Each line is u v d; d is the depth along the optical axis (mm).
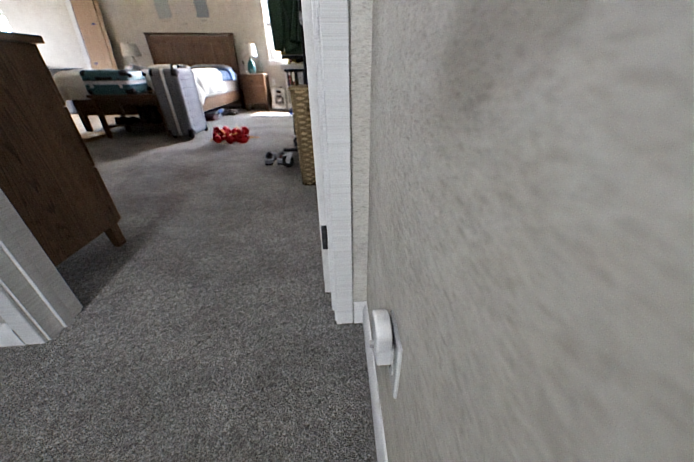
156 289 1037
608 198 74
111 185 1942
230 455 595
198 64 4661
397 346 355
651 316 64
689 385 58
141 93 3107
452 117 171
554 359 95
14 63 877
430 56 207
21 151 888
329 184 655
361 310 872
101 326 890
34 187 922
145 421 652
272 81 5255
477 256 146
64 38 4695
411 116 266
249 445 610
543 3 94
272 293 1018
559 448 94
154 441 617
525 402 111
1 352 810
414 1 242
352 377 743
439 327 209
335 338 849
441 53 185
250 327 886
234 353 806
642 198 65
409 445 328
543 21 94
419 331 266
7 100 855
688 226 57
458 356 176
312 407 678
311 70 652
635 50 66
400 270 343
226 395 703
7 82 857
